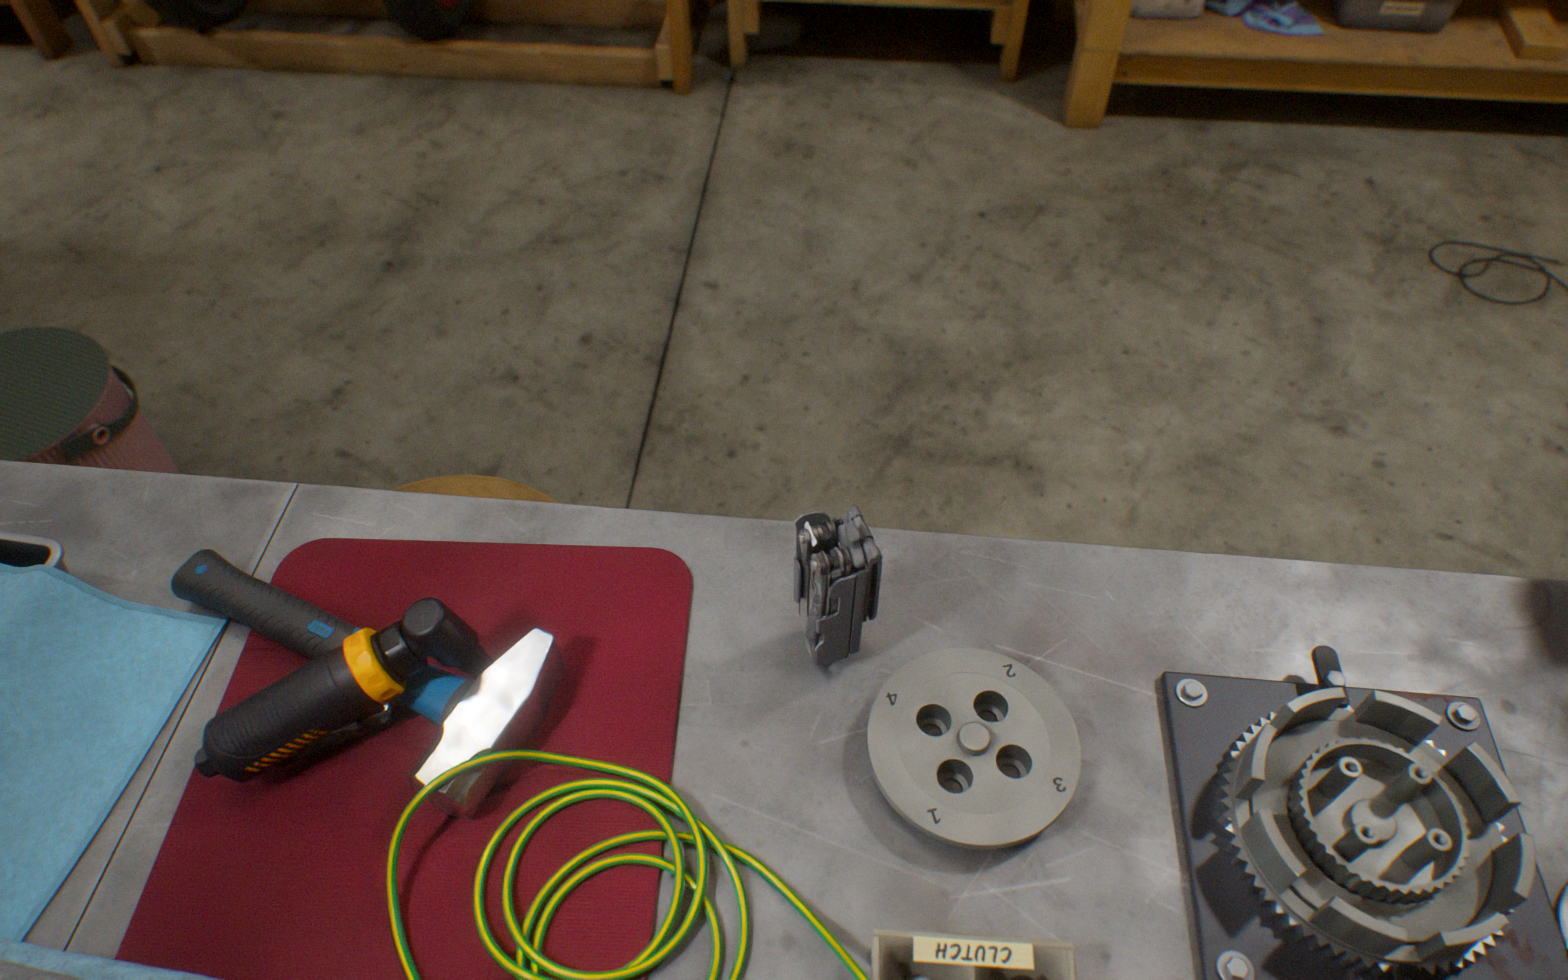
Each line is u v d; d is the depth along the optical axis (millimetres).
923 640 673
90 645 670
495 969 549
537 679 613
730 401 2043
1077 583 699
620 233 2374
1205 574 703
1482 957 543
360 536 730
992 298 2223
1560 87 2437
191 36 2775
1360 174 2484
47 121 2685
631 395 2056
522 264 2309
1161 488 1896
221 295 2255
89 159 2577
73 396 1605
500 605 689
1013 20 2628
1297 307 2195
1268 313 2185
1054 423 1998
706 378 2083
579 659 664
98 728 639
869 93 2727
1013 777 615
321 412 2036
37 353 1667
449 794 571
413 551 718
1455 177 2473
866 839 593
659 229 2382
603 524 734
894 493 1896
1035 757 601
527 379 2087
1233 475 1913
